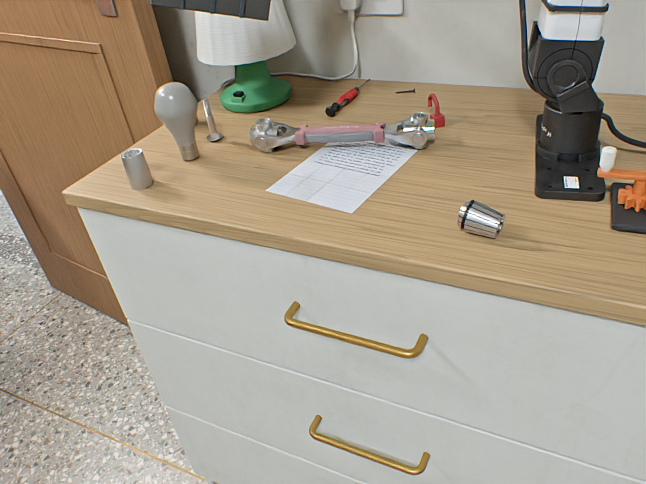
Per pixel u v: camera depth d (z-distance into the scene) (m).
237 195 0.690
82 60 1.044
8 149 1.457
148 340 0.903
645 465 0.571
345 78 0.982
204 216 0.659
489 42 0.853
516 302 0.527
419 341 0.599
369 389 0.710
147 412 1.393
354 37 0.919
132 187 0.734
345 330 0.664
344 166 0.718
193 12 1.063
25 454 1.333
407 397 0.684
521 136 0.729
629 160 0.649
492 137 0.736
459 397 0.641
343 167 0.716
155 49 0.939
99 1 0.916
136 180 0.724
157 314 0.843
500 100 0.829
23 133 1.355
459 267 0.529
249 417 0.899
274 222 0.630
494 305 0.541
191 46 1.111
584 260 0.516
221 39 0.822
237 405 0.894
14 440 1.371
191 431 1.032
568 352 0.533
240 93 0.892
